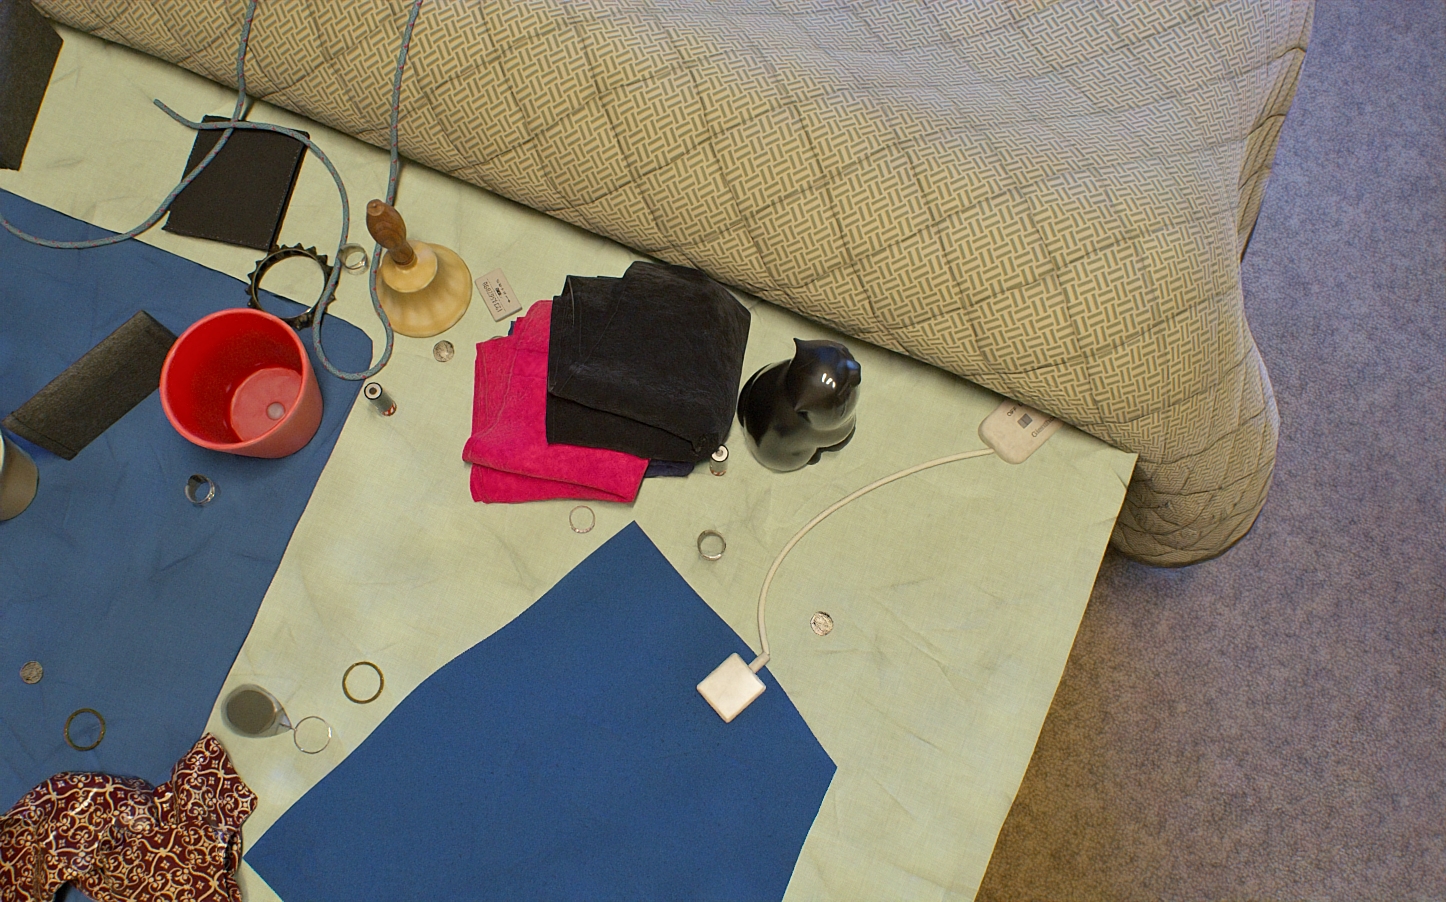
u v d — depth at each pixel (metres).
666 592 0.929
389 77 0.929
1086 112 0.949
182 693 0.911
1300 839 1.442
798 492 0.954
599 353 0.900
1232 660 1.495
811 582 0.937
